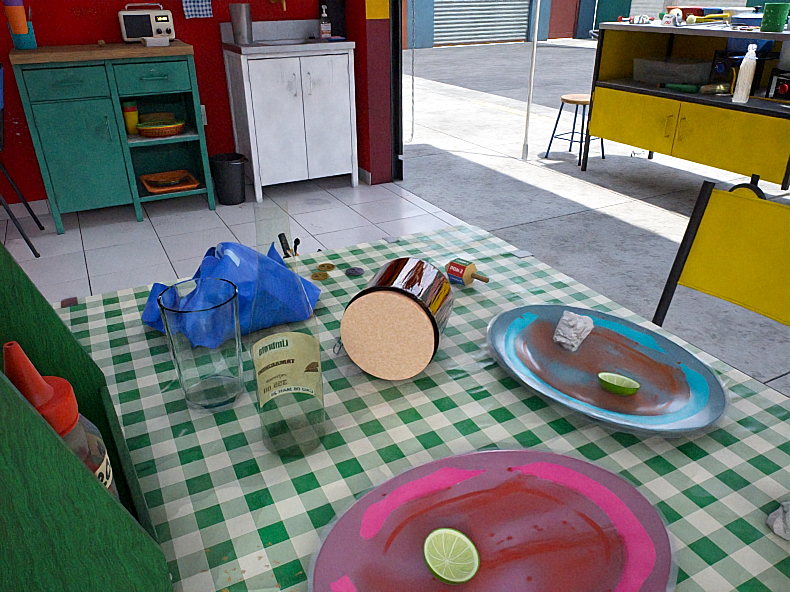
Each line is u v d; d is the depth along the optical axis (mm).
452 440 562
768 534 463
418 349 618
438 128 5343
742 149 3062
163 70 3049
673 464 531
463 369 666
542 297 817
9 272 466
